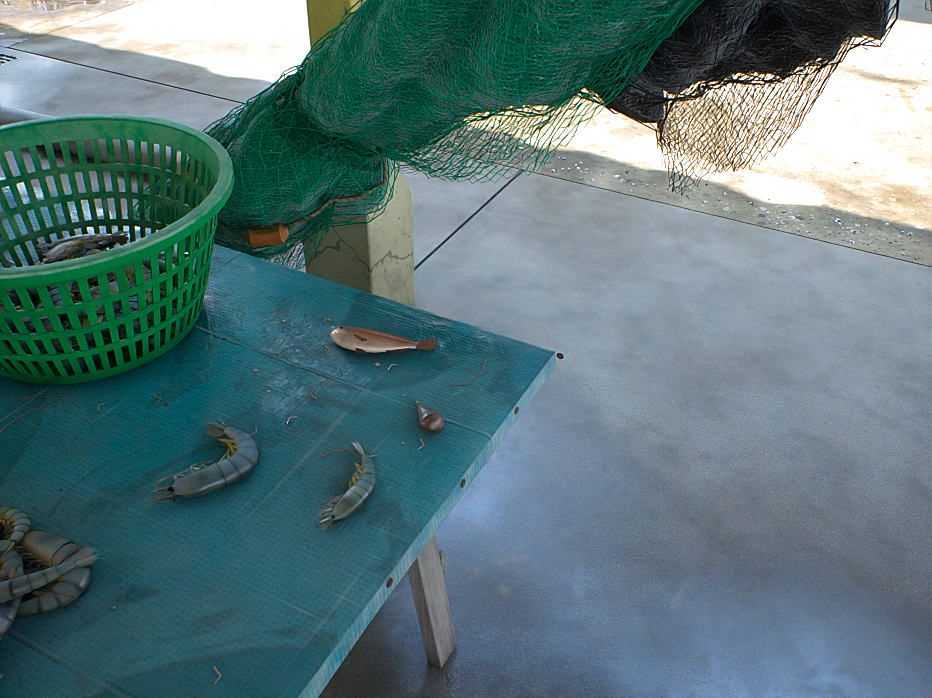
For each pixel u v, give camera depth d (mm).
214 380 914
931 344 1798
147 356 919
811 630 1247
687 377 1702
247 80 2942
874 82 2999
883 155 2528
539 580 1311
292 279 1070
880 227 2188
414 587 1116
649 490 1461
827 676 1189
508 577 1315
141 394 895
